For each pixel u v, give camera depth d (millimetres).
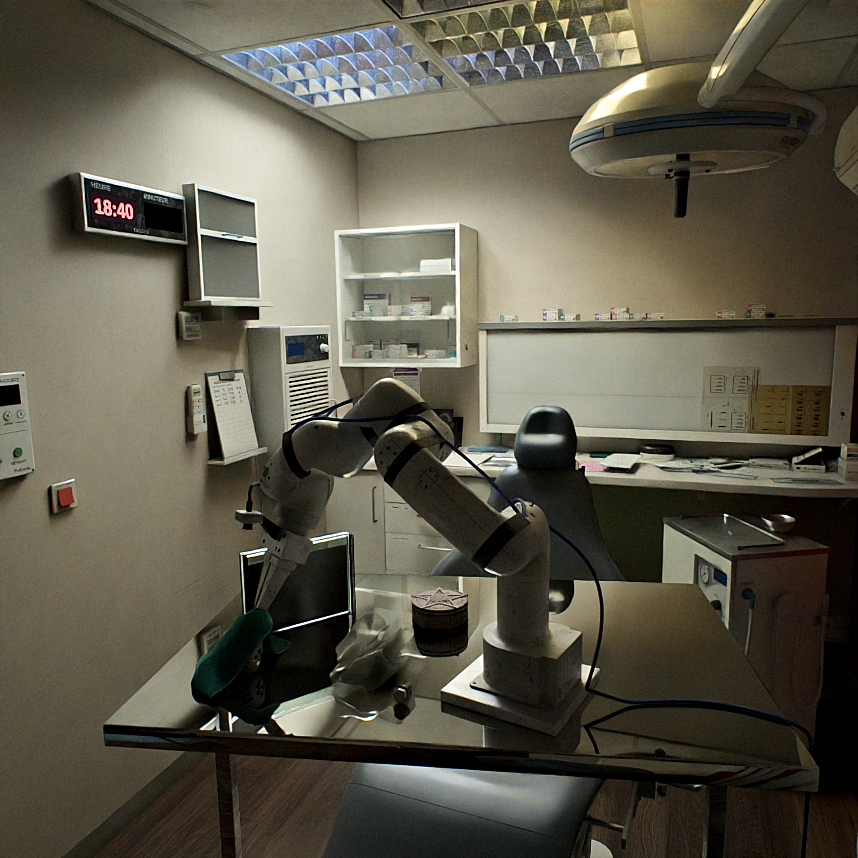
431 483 974
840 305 2923
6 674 1821
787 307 2991
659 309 3168
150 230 2173
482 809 1449
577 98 2901
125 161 2130
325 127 3246
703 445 3189
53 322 1913
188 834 2199
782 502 3111
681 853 2089
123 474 2171
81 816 2068
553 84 2723
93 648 2086
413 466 982
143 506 2255
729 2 2032
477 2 2011
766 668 2381
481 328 3320
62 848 2008
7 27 1755
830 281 2922
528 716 1006
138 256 2194
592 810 2278
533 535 989
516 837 1391
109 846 2154
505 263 3376
